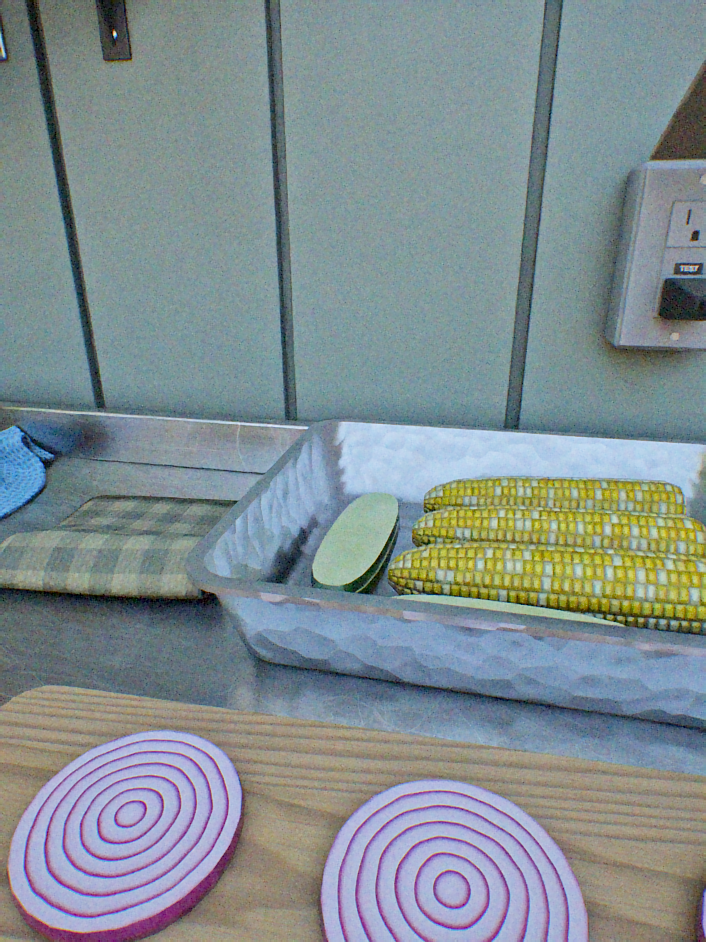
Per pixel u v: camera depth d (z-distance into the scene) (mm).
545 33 424
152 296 549
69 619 358
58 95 501
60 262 556
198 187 504
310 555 424
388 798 216
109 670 317
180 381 575
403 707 291
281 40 451
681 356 471
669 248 397
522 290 490
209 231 516
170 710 266
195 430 564
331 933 175
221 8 452
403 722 283
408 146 458
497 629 253
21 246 559
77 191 528
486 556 340
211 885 192
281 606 286
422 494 505
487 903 182
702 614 309
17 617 360
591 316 475
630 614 317
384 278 498
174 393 581
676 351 471
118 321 566
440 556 348
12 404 607
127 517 466
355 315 515
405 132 455
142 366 578
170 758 232
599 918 186
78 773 226
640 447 463
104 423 583
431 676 293
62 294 568
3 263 569
